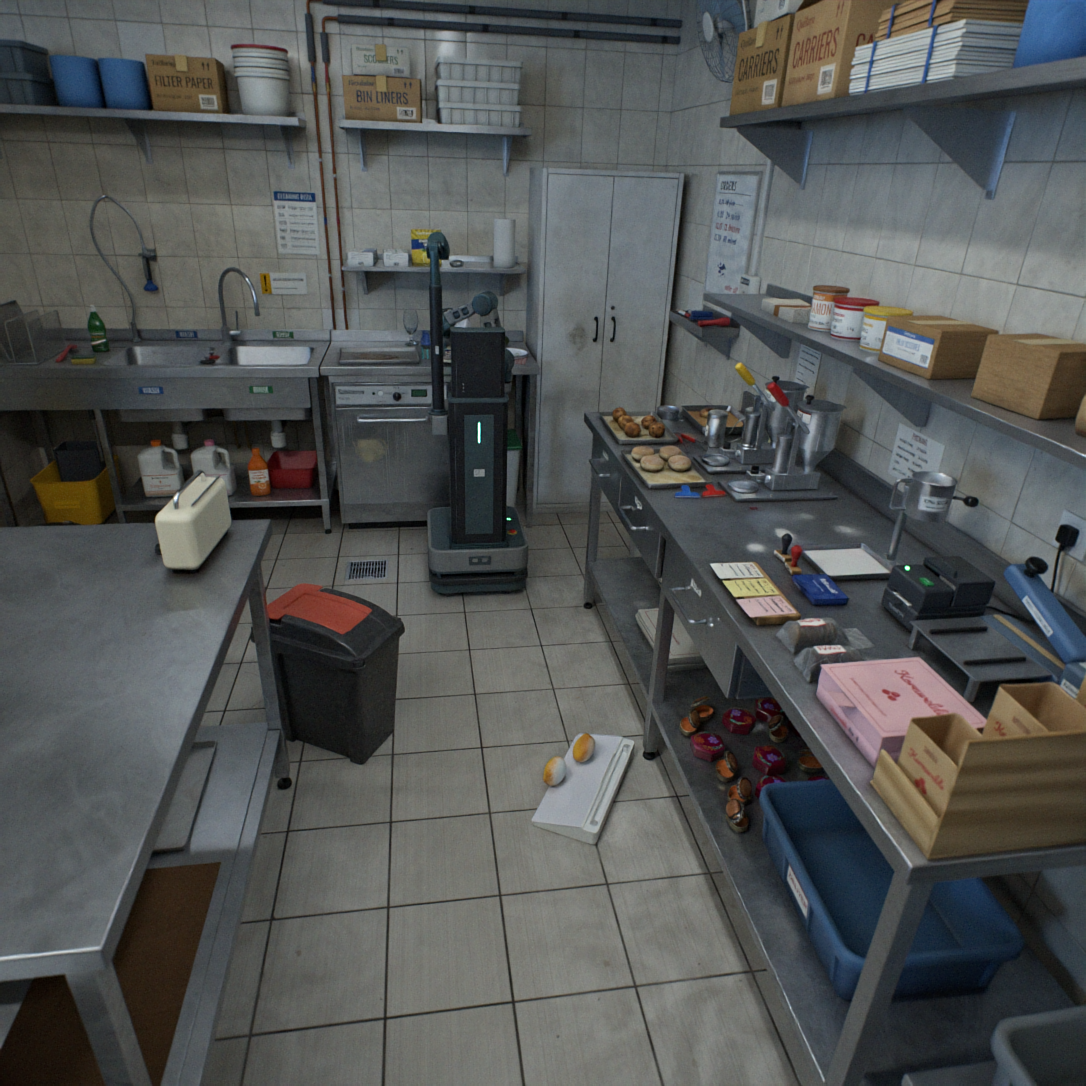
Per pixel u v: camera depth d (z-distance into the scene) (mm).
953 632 1561
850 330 2121
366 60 3494
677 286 4019
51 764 1219
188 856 1872
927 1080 1249
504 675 2993
